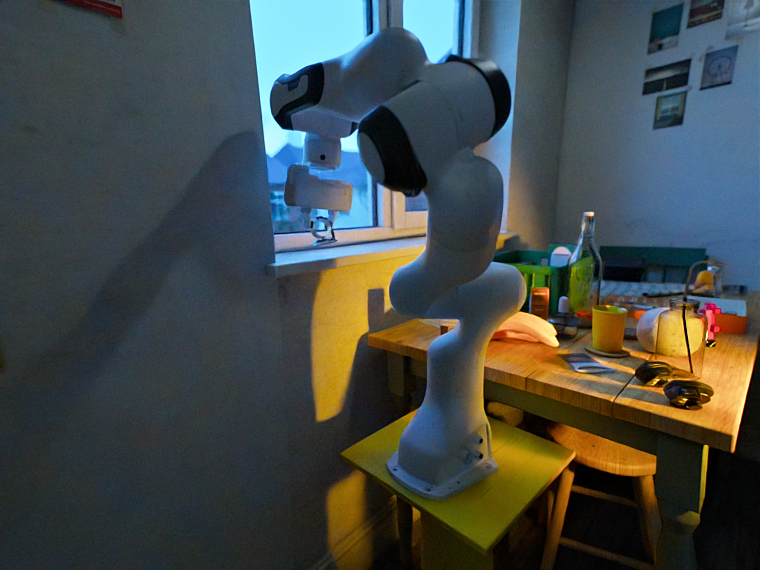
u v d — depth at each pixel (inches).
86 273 28.26
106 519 31.10
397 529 56.68
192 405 34.38
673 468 31.02
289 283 39.87
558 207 87.47
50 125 26.36
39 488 28.12
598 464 43.53
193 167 32.33
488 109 21.42
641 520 53.19
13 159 25.39
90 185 27.94
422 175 21.19
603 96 79.70
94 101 27.74
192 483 35.30
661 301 55.88
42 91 26.01
